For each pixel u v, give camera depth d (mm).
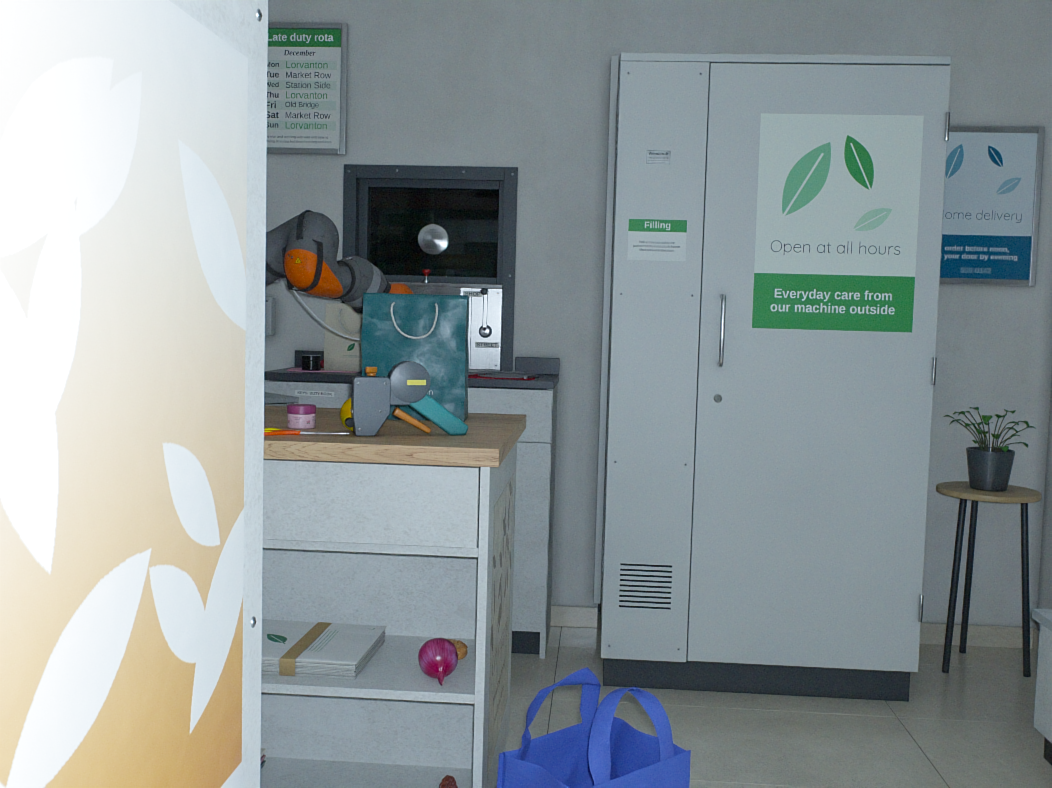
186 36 696
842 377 3059
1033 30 3573
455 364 2405
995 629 3710
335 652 2120
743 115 3029
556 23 3687
